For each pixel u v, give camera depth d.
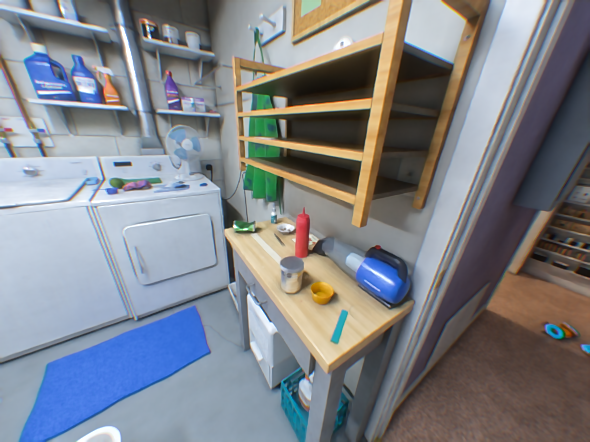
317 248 0.845
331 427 0.662
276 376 1.104
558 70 0.585
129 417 1.026
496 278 1.559
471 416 1.089
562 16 0.368
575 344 1.507
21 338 1.208
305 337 0.521
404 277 0.571
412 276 0.634
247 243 0.914
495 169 0.475
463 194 0.489
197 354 1.308
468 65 0.444
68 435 0.960
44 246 1.120
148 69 1.591
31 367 1.214
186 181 1.629
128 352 1.307
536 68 0.399
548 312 1.775
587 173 1.852
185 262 1.521
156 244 1.369
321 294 0.644
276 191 1.188
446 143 0.508
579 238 1.955
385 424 0.932
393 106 0.397
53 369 1.199
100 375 1.183
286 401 1.021
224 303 1.707
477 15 0.404
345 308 0.601
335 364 0.473
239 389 1.153
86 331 1.398
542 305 1.848
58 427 0.976
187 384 1.164
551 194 0.794
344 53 0.389
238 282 1.123
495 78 0.411
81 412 1.028
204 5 1.635
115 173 1.619
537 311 1.780
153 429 0.989
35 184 1.303
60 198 1.097
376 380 0.760
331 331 0.529
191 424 1.011
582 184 1.882
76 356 1.268
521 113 0.434
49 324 1.257
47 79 1.253
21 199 1.056
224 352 1.337
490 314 1.725
